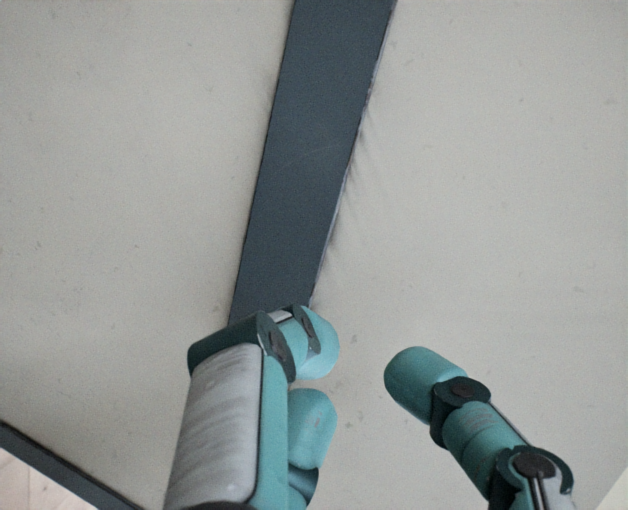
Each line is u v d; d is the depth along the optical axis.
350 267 0.270
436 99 0.229
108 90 0.293
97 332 0.359
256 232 0.280
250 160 0.273
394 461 0.299
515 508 0.137
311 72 0.242
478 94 0.222
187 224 0.301
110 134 0.302
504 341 0.252
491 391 0.262
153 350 0.344
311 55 0.239
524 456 0.150
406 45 0.227
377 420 0.294
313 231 0.267
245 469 0.096
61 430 0.411
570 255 0.228
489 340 0.254
